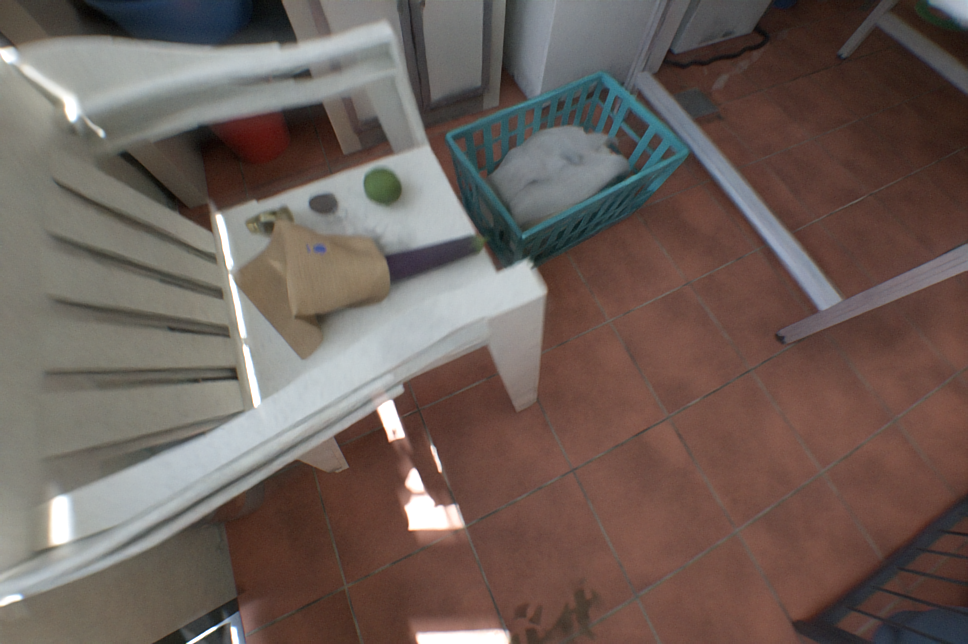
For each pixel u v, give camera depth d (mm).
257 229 622
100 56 474
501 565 847
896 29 1424
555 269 1168
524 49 1330
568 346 1067
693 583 831
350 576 835
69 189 464
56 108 482
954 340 1077
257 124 1190
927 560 841
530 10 1201
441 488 915
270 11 1038
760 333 1085
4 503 272
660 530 876
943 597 810
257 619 797
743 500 902
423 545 863
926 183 1339
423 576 837
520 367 576
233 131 1172
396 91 668
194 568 734
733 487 914
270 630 789
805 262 943
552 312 1109
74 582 512
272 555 850
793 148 1399
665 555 855
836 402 1001
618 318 1102
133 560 615
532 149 1123
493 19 1155
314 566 842
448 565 847
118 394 389
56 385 353
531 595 823
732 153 1382
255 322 577
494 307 364
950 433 964
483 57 1235
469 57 1219
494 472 931
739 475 926
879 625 788
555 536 872
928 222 1262
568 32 1182
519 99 1487
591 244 1207
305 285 526
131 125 543
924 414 986
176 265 543
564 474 929
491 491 913
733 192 1057
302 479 919
